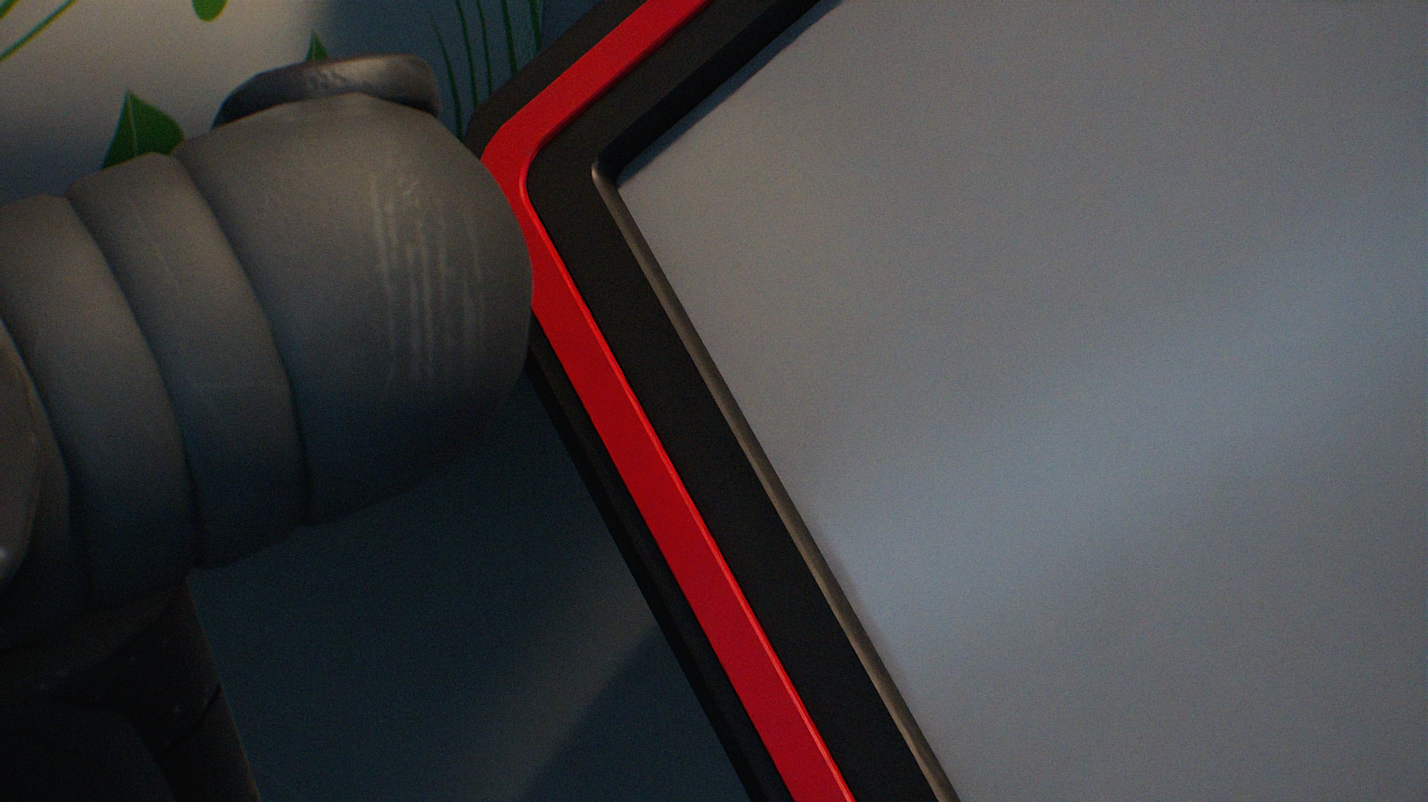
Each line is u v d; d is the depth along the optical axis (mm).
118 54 290
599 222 286
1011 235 271
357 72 157
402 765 361
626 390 280
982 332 270
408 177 154
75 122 288
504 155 292
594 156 288
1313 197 260
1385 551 249
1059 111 272
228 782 171
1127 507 260
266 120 154
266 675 367
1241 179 263
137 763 163
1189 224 264
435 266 153
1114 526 260
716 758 347
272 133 154
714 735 347
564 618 354
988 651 262
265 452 151
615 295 283
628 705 351
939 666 264
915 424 270
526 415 356
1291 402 256
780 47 286
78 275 150
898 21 281
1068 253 268
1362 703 247
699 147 287
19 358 148
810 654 266
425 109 159
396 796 361
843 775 262
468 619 358
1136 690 255
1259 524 254
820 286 278
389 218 153
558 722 354
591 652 353
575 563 353
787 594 268
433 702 360
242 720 369
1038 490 264
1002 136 274
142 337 150
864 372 274
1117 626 258
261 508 153
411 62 158
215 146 154
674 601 273
